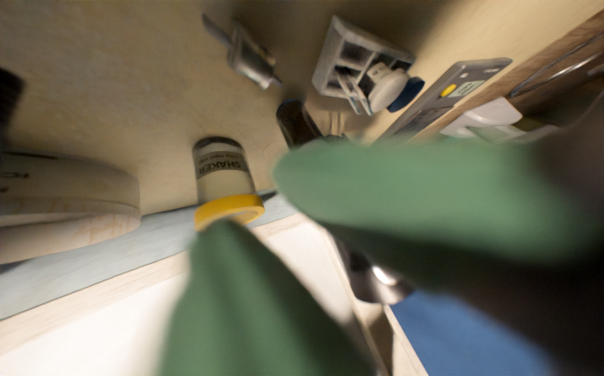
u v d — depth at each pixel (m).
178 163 0.213
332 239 0.129
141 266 0.270
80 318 0.235
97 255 0.267
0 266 0.251
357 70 0.167
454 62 0.254
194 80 0.138
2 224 0.182
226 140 0.200
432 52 0.217
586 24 0.321
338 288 0.337
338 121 0.261
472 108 0.448
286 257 0.336
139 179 0.217
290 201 0.057
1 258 0.181
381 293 0.100
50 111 0.137
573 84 0.596
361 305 0.306
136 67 0.123
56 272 0.253
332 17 0.137
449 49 0.227
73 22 0.106
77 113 0.140
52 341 0.229
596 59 0.477
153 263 0.270
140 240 0.285
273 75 0.144
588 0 0.272
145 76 0.128
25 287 0.245
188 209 0.330
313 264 0.346
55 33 0.108
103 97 0.134
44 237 0.195
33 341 0.228
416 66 0.225
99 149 0.168
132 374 0.226
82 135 0.154
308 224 0.394
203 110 0.161
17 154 0.151
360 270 0.109
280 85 0.147
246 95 0.163
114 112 0.143
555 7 0.254
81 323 0.237
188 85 0.139
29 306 0.238
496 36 0.248
